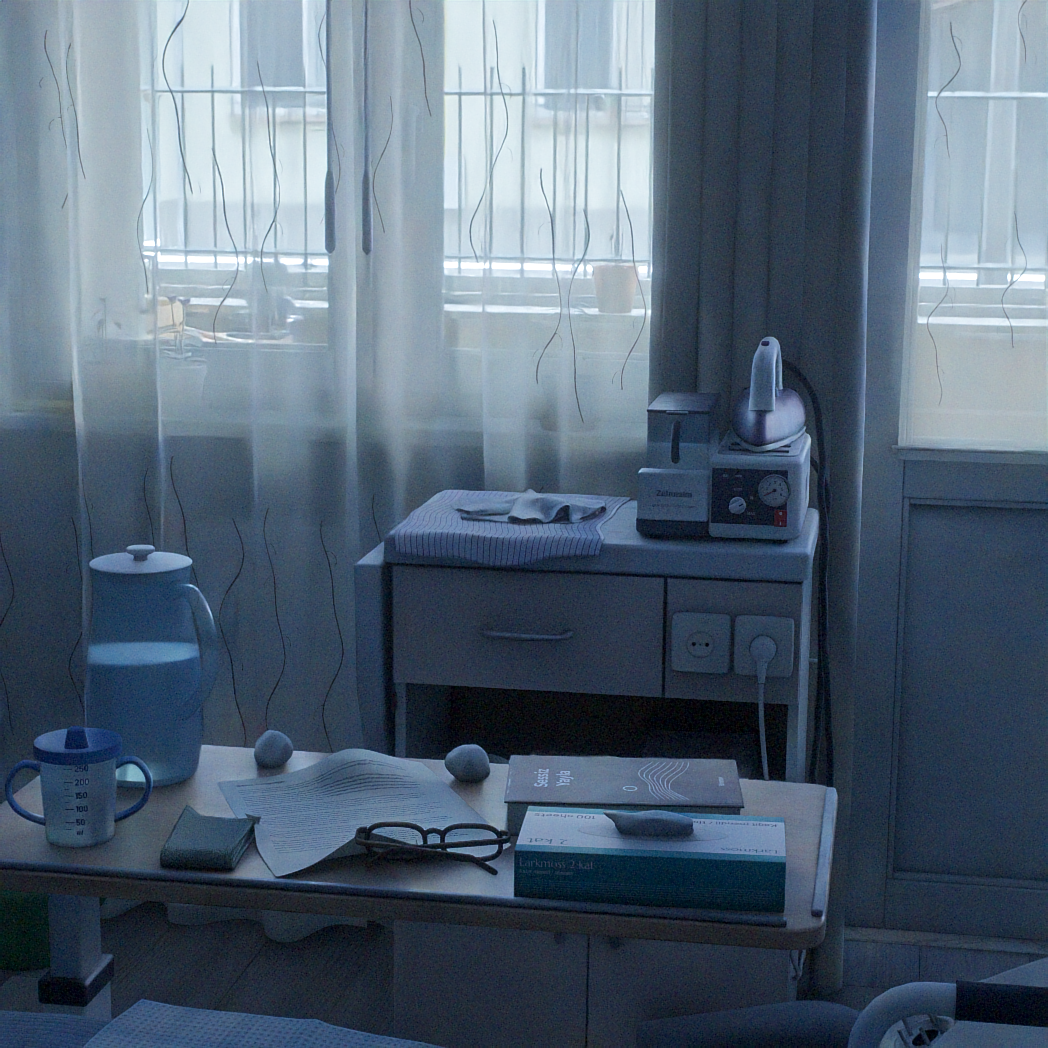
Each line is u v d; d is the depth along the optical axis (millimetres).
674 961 3141
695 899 1748
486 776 2072
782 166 3287
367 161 3499
